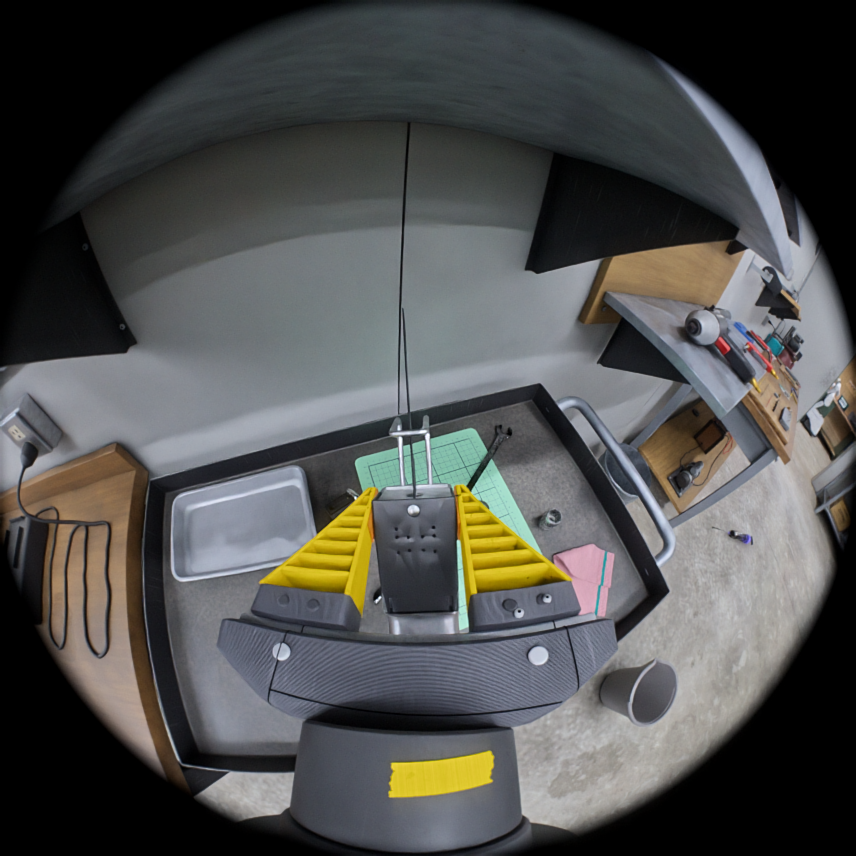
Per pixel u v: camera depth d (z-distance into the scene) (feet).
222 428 1.286
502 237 1.034
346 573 0.310
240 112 0.214
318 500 1.372
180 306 0.754
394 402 1.651
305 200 0.689
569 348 1.835
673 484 3.945
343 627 0.252
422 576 0.406
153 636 0.695
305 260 0.859
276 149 0.514
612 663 2.760
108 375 0.743
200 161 0.428
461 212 0.899
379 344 1.292
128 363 0.773
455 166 0.739
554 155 0.736
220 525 1.179
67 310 0.359
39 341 0.261
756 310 3.015
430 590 0.405
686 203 0.428
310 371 1.260
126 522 0.900
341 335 1.176
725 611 2.884
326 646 0.213
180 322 0.797
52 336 0.311
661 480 4.052
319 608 0.263
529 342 1.645
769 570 3.160
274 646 0.203
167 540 1.097
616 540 1.316
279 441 1.539
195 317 0.818
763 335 5.306
